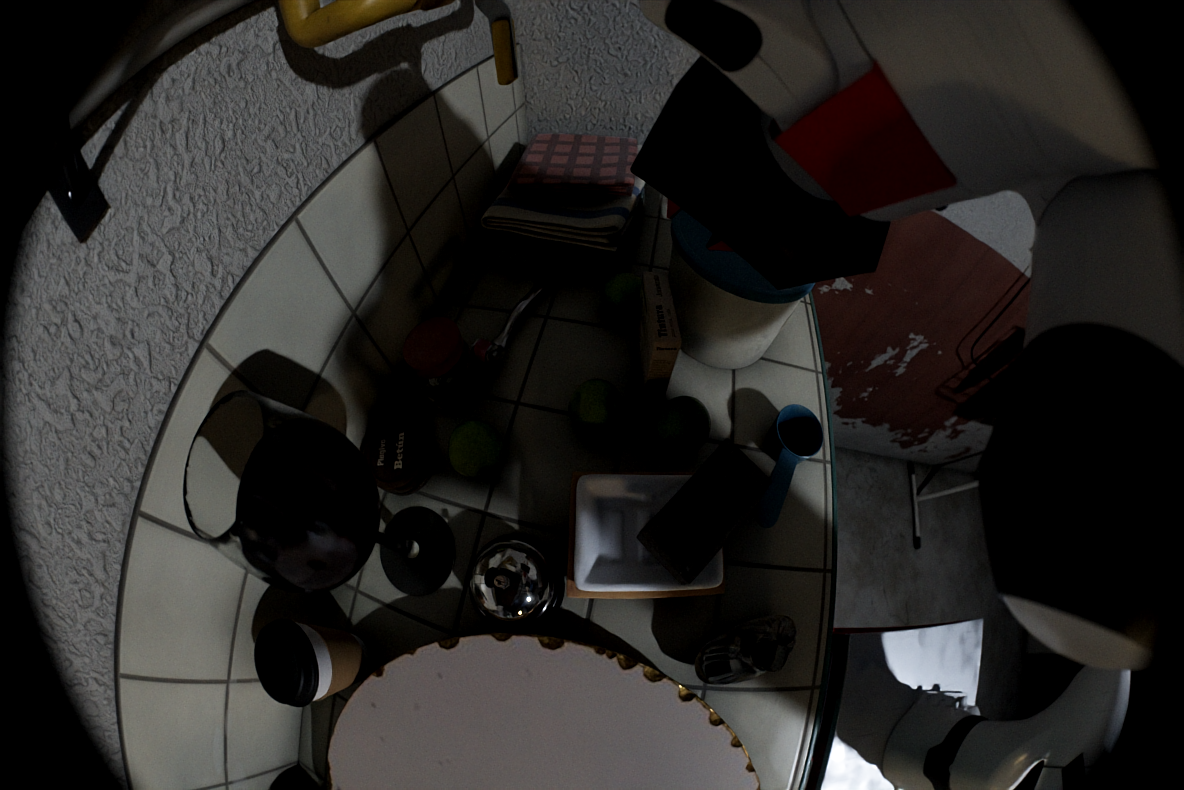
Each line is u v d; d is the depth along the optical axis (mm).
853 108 63
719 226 162
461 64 327
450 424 357
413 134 288
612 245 402
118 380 76
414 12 212
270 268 179
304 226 200
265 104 127
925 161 60
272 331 194
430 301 414
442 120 325
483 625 272
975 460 1133
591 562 270
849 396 1019
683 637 272
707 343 364
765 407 373
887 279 637
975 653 340
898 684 348
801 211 138
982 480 64
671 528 245
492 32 165
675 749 199
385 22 189
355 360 299
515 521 316
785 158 116
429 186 347
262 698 159
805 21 59
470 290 441
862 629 714
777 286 215
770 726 229
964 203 415
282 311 200
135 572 75
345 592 272
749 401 376
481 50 351
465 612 276
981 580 980
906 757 253
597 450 349
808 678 247
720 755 195
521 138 545
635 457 346
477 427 306
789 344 414
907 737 278
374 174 257
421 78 274
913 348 769
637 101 490
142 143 51
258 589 184
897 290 649
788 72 72
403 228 326
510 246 434
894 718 321
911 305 665
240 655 150
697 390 381
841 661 395
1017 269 442
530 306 429
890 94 51
